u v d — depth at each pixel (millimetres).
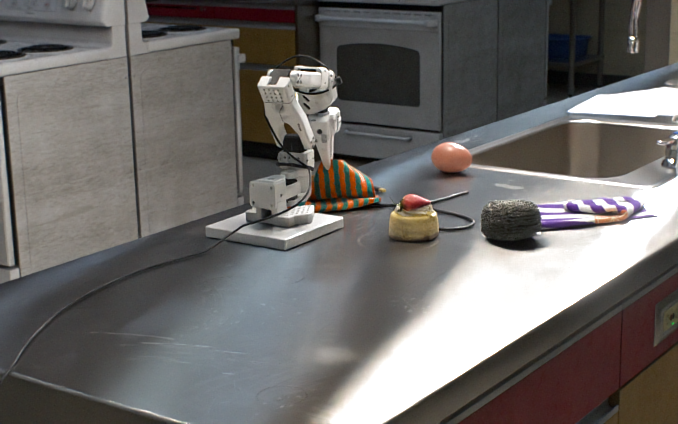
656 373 2010
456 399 1415
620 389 1893
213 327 1589
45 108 4284
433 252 1899
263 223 2010
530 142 2792
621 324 1862
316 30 6772
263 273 1810
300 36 6662
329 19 6642
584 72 9347
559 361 1690
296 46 6667
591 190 2266
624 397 1907
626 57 9133
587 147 2943
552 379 1679
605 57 9226
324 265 1843
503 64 6953
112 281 1772
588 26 9250
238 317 1625
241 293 1722
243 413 1326
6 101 4145
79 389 1398
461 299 1680
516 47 7054
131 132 4640
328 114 2132
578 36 9189
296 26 6638
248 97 6936
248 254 1906
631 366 1915
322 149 2135
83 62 4401
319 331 1568
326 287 1741
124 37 4551
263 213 2008
